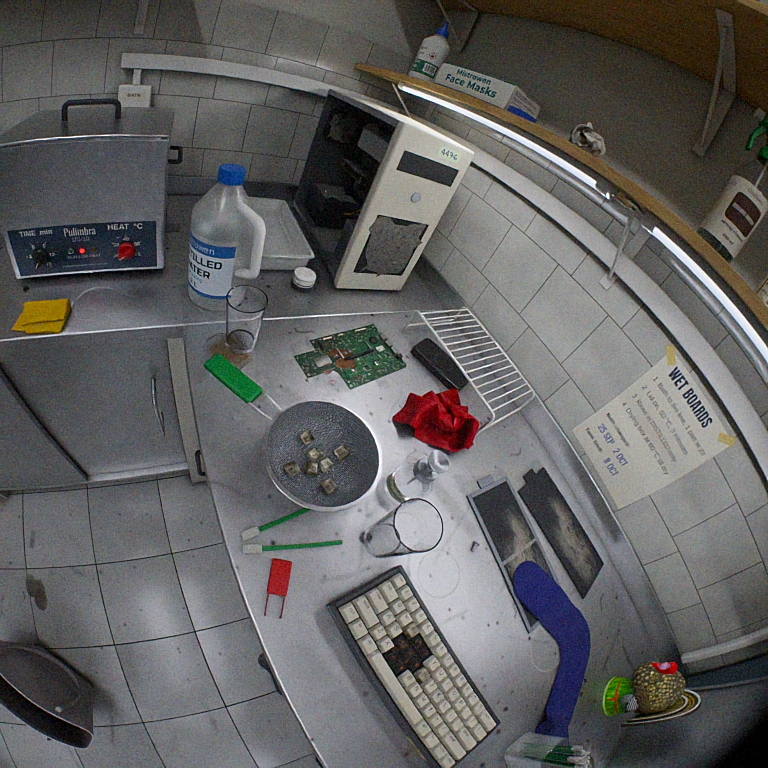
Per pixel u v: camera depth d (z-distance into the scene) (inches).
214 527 40.40
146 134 15.37
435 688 9.00
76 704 11.93
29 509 29.30
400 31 27.45
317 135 32.83
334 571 13.40
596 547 17.89
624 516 17.16
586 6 11.21
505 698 9.21
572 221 20.07
